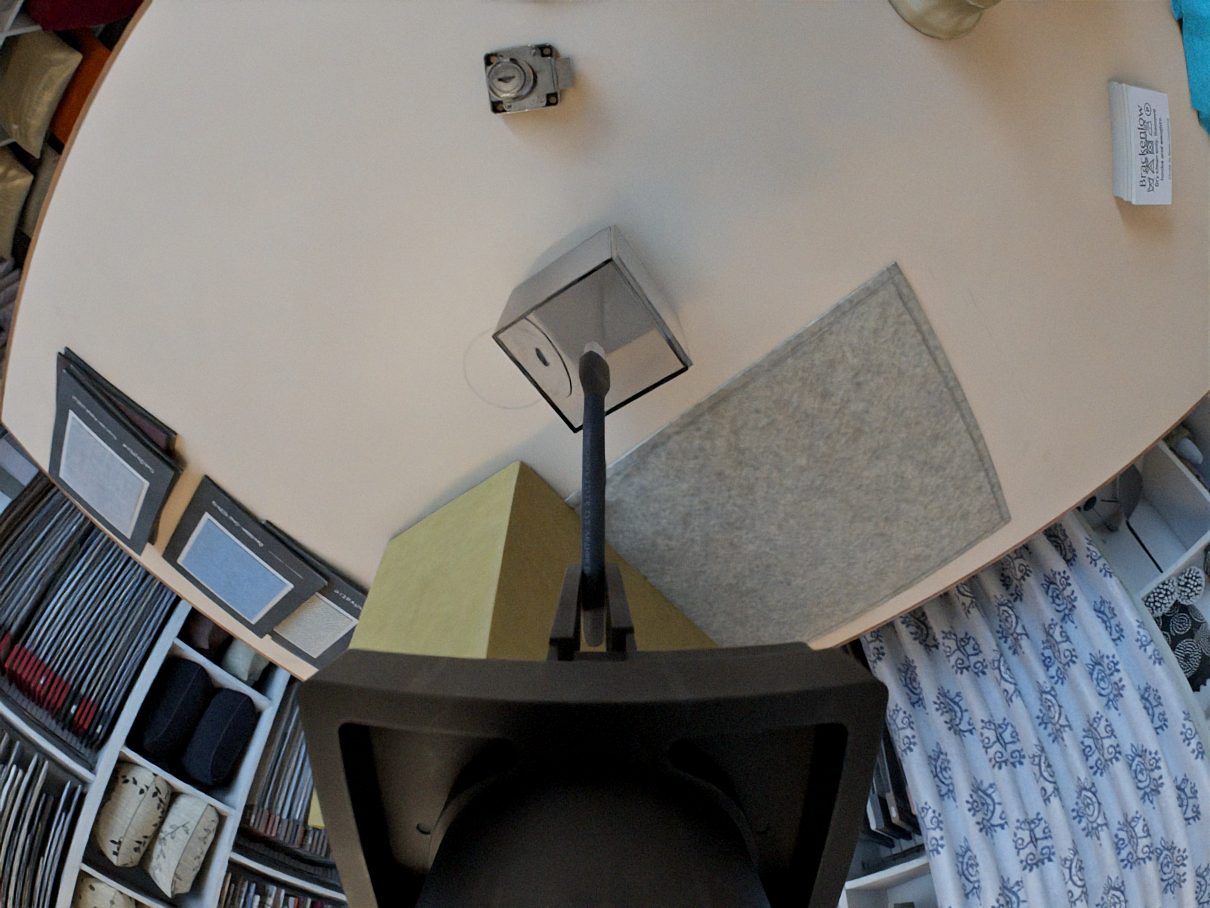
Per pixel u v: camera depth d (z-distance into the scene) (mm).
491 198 316
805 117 280
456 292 352
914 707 1031
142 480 428
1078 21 197
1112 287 318
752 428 407
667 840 59
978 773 822
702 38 256
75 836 656
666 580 505
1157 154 220
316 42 249
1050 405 389
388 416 408
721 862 58
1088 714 678
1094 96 230
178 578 548
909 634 1100
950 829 763
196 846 973
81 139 256
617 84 275
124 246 315
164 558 521
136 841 832
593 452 180
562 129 291
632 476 434
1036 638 931
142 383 389
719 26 251
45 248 304
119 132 261
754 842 77
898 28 237
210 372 384
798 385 385
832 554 487
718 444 416
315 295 350
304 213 316
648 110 283
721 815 73
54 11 459
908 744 919
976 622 993
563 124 289
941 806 792
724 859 59
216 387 392
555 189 313
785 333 364
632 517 459
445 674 87
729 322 361
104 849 733
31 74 586
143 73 238
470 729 78
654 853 56
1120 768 537
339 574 518
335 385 392
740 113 282
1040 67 230
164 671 1265
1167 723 532
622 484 439
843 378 380
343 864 77
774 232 324
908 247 323
